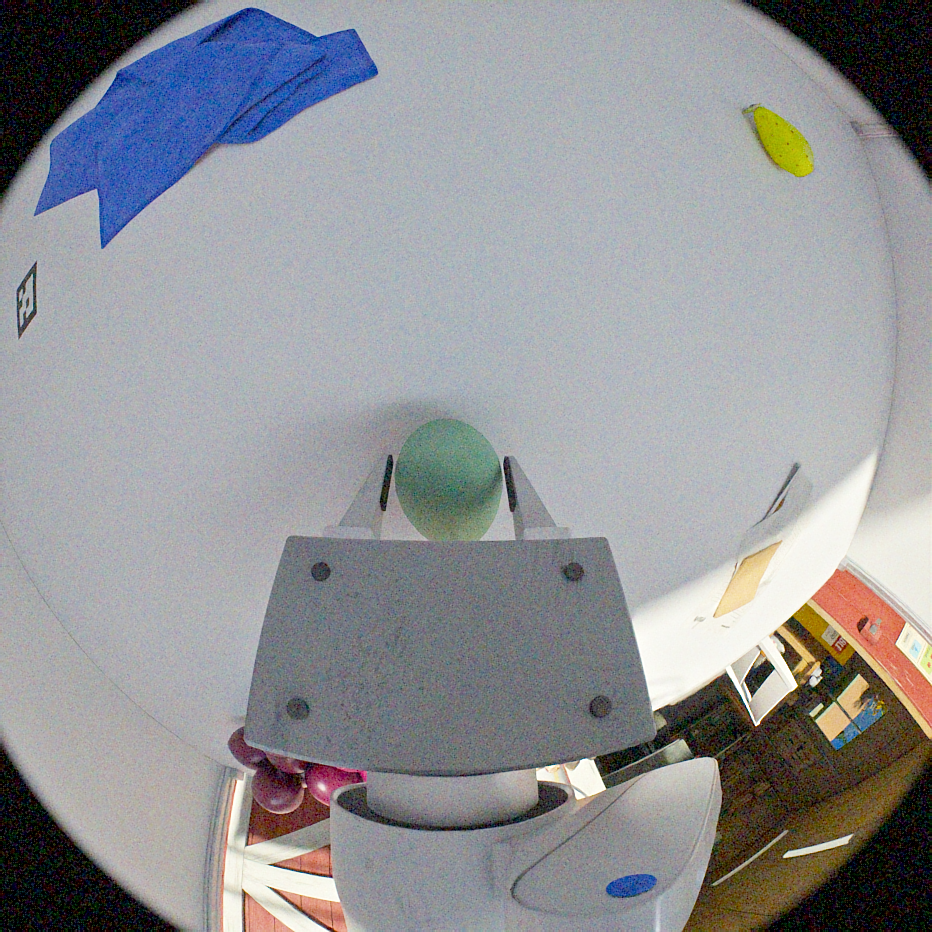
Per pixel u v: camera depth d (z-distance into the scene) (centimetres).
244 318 14.6
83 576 17.9
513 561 9.5
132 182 7.4
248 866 48.4
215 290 13.5
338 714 6.0
